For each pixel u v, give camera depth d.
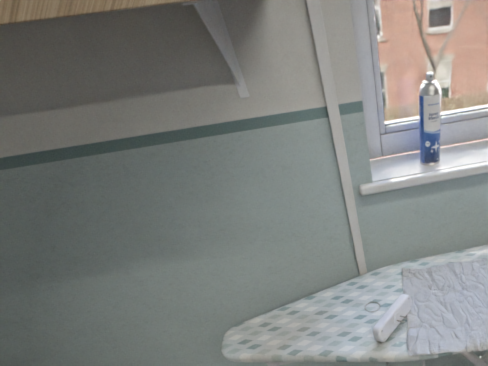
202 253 0.944
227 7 0.623
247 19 0.639
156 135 0.734
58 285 0.920
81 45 0.617
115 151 0.738
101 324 1.034
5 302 0.921
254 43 0.665
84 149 0.724
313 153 0.826
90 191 0.781
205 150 0.773
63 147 0.714
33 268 0.875
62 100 0.663
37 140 0.697
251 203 0.877
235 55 0.668
